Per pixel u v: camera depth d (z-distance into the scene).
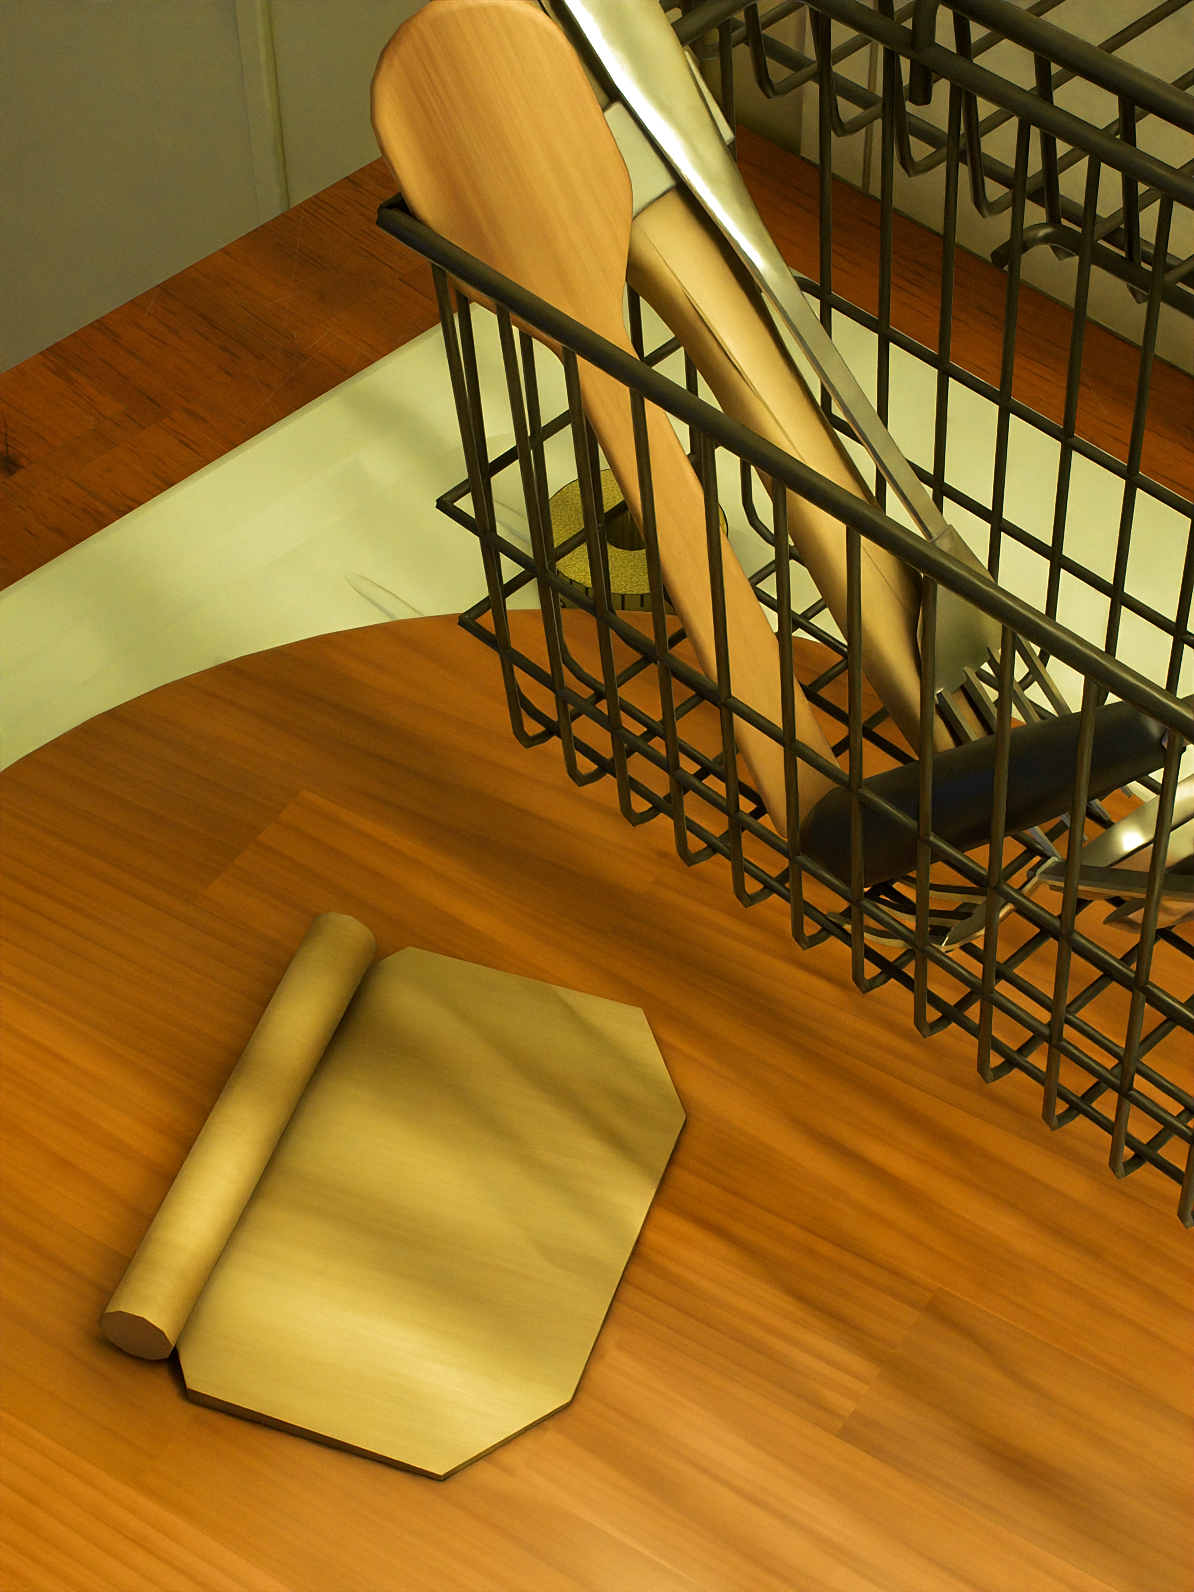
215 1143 0.669
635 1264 0.667
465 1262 0.664
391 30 1.109
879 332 0.618
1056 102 0.877
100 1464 0.636
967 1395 0.644
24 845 0.749
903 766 0.580
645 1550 0.622
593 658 0.789
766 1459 0.635
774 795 0.598
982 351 0.905
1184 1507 0.626
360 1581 0.618
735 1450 0.636
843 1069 0.701
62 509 0.865
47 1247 0.672
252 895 0.738
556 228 0.544
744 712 0.552
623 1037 0.704
